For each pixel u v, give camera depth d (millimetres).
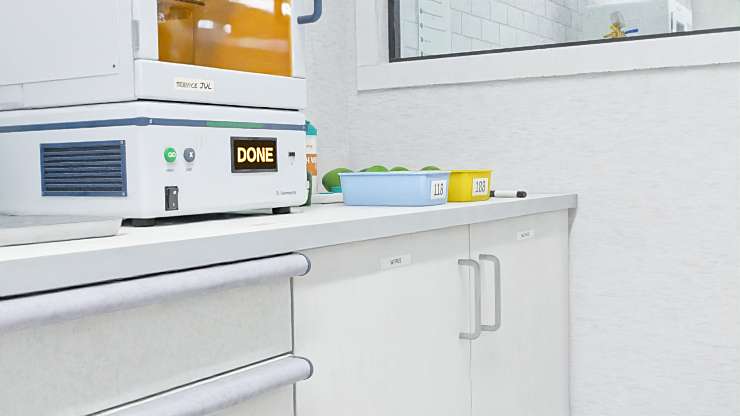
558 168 1998
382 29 2240
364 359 1255
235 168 1235
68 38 1149
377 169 1892
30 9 1186
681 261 1867
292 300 1113
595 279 1968
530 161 2033
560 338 1942
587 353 1988
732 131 1797
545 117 2007
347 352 1217
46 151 1187
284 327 1095
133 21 1078
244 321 1030
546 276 1863
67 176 1167
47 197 1193
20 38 1201
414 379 1380
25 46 1196
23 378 776
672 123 1859
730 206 1808
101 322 850
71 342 820
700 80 1824
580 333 1994
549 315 1882
